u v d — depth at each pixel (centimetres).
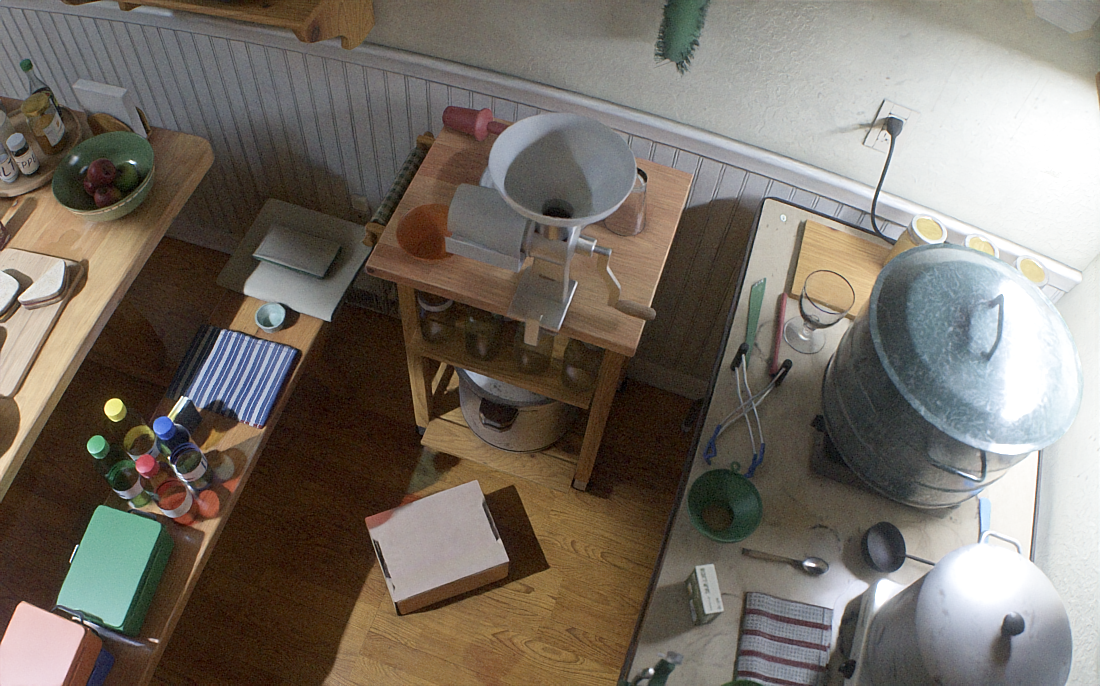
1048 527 138.8
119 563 167.3
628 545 227.7
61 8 184.3
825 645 129.4
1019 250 151.1
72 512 230.2
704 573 126.8
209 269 262.2
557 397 178.6
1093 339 139.2
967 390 107.9
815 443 141.6
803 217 163.4
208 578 223.3
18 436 155.8
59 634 151.5
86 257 172.4
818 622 130.8
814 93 142.8
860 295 154.3
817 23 129.8
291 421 241.3
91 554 168.0
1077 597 122.1
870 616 125.3
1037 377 108.7
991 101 127.9
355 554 226.3
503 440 216.5
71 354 162.9
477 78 166.9
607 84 159.5
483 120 164.8
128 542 169.1
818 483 140.9
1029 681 100.5
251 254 206.6
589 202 130.8
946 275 115.3
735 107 152.9
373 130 194.4
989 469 114.5
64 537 227.3
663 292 210.1
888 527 134.6
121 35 189.4
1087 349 140.8
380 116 189.1
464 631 218.5
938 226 144.9
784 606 132.1
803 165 157.5
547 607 221.1
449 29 160.3
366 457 237.1
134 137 175.0
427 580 211.7
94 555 167.9
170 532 180.4
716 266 194.3
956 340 110.2
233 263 204.8
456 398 229.6
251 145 214.1
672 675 128.5
